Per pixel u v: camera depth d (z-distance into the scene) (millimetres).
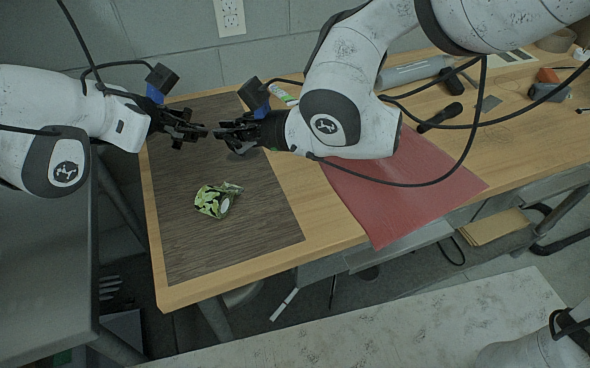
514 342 539
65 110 447
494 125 875
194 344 1338
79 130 468
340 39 442
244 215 664
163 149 781
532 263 1616
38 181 440
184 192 698
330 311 1220
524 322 650
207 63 895
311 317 1204
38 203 671
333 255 693
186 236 629
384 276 1316
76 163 468
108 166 1011
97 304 569
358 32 443
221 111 881
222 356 596
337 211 678
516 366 501
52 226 637
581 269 1602
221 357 595
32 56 732
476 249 1407
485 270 1585
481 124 423
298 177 736
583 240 1711
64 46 741
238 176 732
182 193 696
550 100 943
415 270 1336
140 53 812
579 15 235
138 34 781
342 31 446
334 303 1240
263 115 567
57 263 587
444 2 267
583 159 819
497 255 1394
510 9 237
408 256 1377
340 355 603
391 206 681
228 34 856
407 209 675
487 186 732
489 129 864
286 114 557
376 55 458
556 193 866
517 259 1628
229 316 1199
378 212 673
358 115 430
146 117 505
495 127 870
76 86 464
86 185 705
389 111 466
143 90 882
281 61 976
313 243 628
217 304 741
